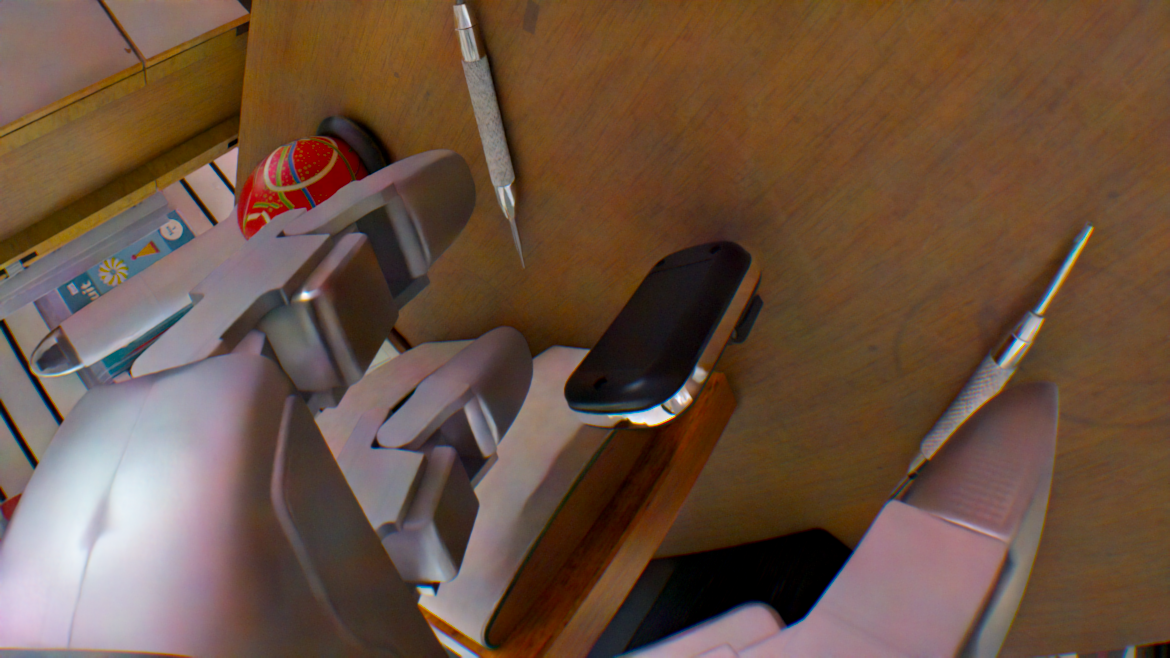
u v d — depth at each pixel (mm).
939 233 119
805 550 163
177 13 317
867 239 132
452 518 109
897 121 119
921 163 118
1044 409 51
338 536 63
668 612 195
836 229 137
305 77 280
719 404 170
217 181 1684
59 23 289
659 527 140
